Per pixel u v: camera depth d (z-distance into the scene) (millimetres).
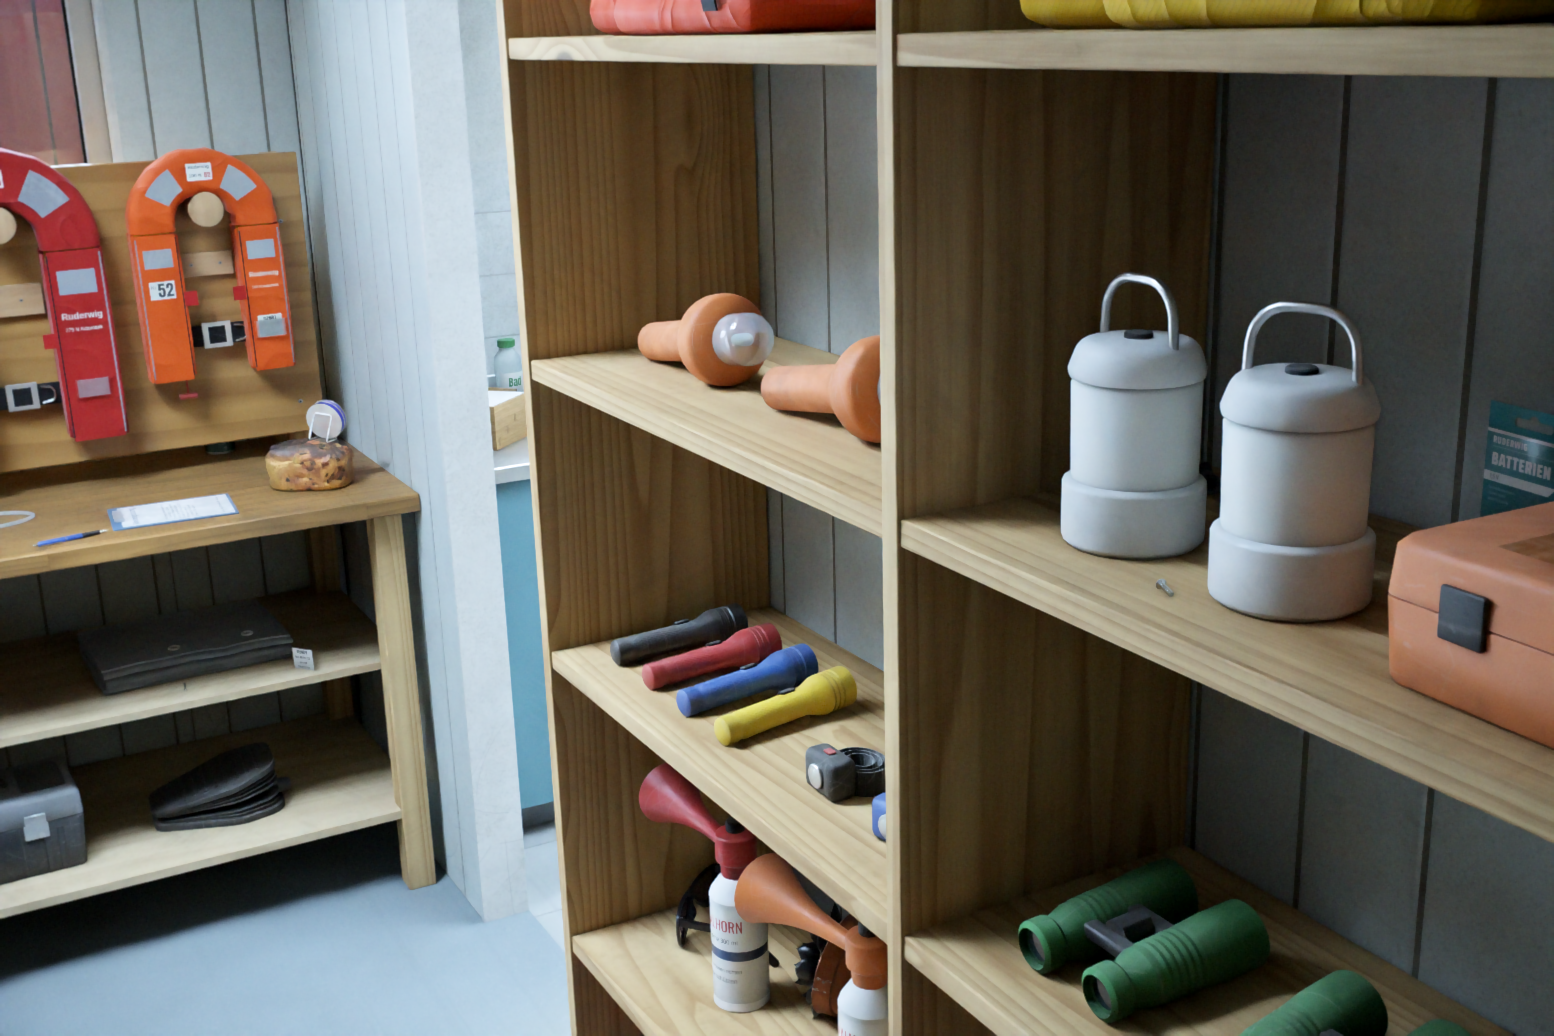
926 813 1349
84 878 3415
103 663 3502
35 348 3503
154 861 3477
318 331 3997
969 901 1394
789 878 1804
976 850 1384
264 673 3574
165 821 3604
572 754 2058
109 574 3893
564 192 1886
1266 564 1027
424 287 3224
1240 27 941
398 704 3601
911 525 1257
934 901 1375
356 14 3325
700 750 1726
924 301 1234
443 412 3269
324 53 3577
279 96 3831
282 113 3843
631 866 2137
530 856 3855
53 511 3418
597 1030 2170
